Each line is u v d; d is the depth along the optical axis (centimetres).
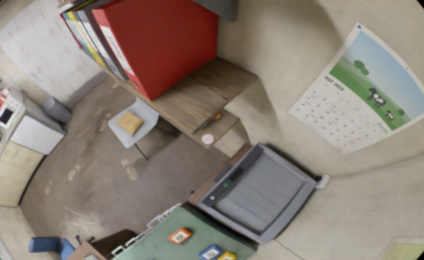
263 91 53.4
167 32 28.4
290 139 65.8
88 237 117.3
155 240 61.1
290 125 58.2
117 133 130.6
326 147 51.5
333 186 55.8
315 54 28.2
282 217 58.3
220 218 59.2
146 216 138.2
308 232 43.9
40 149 139.1
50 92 143.4
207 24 34.7
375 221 19.6
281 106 53.3
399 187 18.9
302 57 31.6
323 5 15.9
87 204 137.9
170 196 148.8
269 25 29.4
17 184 105.1
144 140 174.3
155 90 41.3
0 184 67.4
